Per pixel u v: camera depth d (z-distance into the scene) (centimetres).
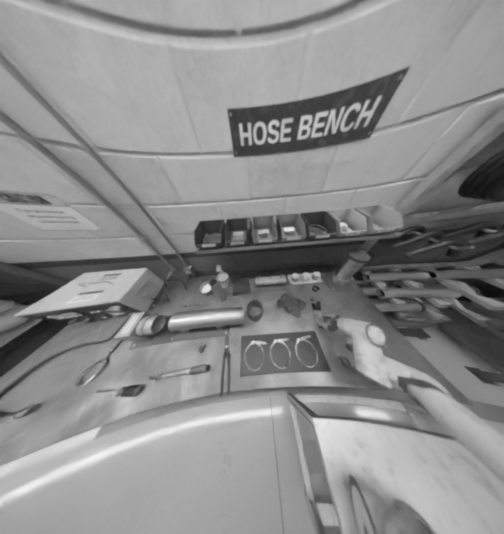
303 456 97.3
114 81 44.5
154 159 55.3
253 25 39.5
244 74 43.0
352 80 46.0
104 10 39.4
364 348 49.9
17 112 50.4
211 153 54.4
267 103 46.4
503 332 137.8
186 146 52.5
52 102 48.4
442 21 44.0
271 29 40.1
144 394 65.8
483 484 55.3
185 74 42.9
